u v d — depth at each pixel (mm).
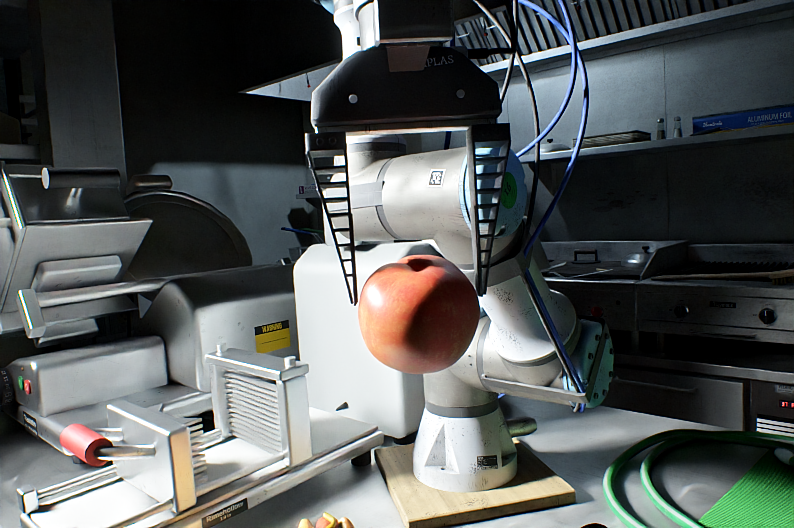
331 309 877
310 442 689
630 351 2319
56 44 1227
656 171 2942
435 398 672
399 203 473
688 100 2805
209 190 4118
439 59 382
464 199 433
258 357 727
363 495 687
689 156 2830
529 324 538
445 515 604
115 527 528
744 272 2214
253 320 1007
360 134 397
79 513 585
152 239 1172
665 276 2177
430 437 674
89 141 1283
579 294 2366
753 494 619
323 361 903
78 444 558
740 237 2716
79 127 1267
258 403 722
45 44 1211
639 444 745
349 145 514
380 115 381
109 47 1312
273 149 4527
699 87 2766
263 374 676
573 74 435
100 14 1295
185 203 1279
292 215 4676
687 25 2650
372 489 701
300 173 4731
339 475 744
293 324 1073
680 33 2777
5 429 983
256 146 4409
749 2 2468
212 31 4112
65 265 866
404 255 802
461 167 437
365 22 381
